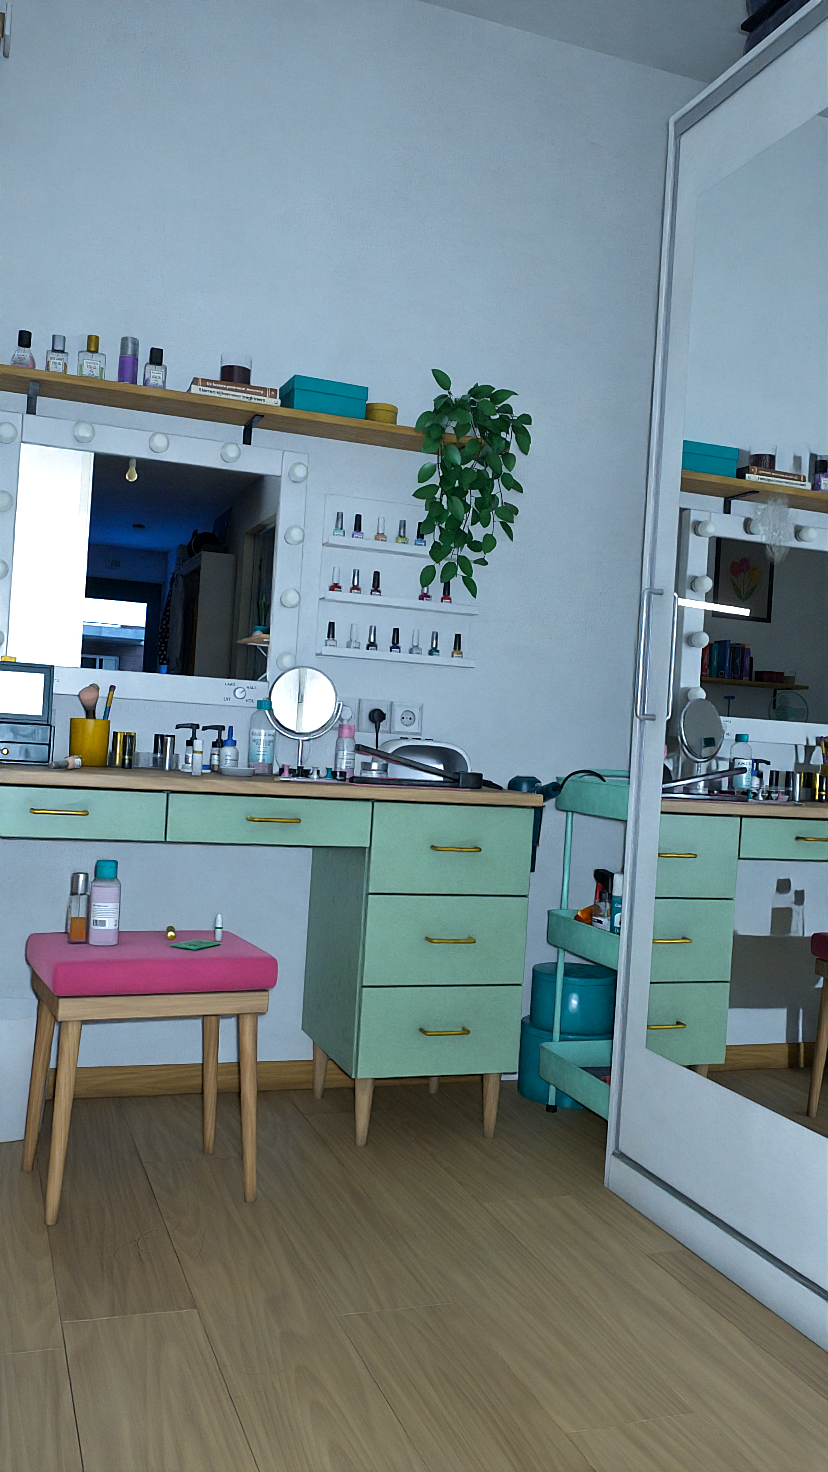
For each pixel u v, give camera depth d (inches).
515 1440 58.59
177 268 109.13
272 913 113.43
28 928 105.93
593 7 115.76
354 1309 71.11
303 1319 69.50
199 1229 81.08
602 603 124.67
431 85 117.09
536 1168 96.95
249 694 110.45
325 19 113.33
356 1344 67.00
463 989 100.70
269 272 112.03
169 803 92.06
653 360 126.14
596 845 125.03
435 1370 64.73
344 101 114.13
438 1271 76.95
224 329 110.71
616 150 124.16
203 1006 83.99
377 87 115.22
